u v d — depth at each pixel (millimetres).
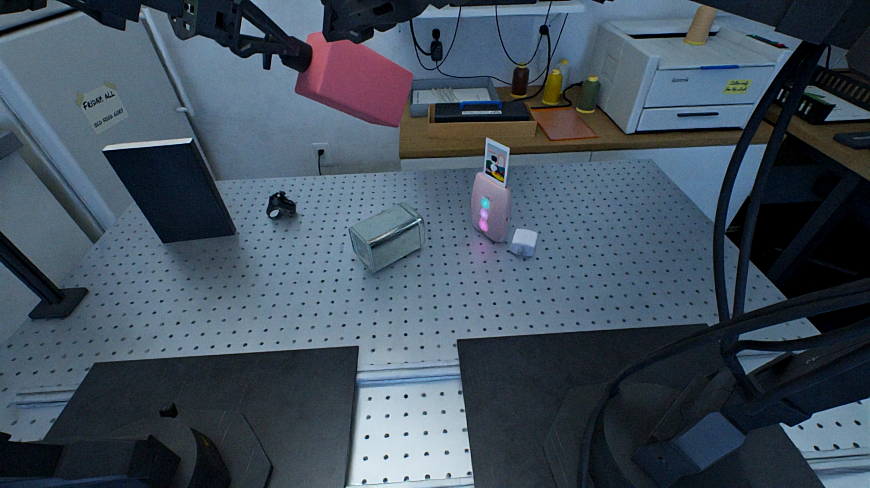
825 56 1500
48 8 926
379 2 327
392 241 683
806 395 237
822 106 1122
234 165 1699
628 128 1157
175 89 1473
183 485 356
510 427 468
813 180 1896
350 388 511
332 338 602
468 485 431
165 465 352
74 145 978
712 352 539
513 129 1169
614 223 799
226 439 457
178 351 591
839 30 162
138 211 870
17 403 518
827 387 226
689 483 348
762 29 1424
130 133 1168
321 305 652
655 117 1135
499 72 1485
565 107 1344
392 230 681
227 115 1549
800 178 1884
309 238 785
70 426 482
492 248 750
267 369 535
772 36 1442
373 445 481
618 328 604
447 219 822
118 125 1123
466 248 752
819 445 470
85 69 1021
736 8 185
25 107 876
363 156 1698
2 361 585
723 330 221
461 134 1181
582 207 843
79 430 478
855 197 1056
